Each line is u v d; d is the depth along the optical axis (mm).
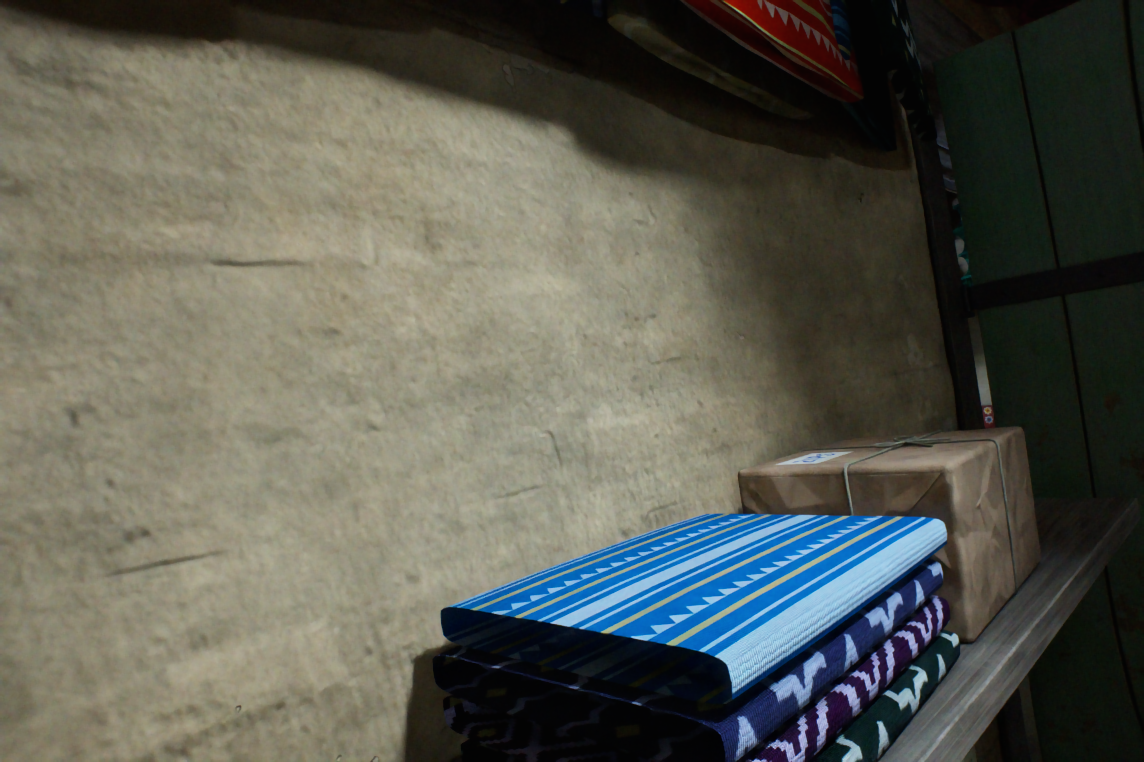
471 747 351
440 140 424
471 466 403
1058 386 867
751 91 605
